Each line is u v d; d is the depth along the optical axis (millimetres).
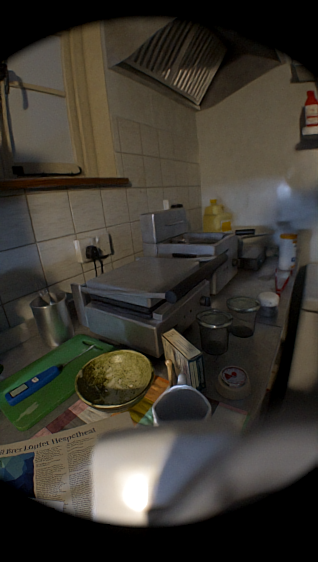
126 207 1005
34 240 688
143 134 1044
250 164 1362
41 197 690
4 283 626
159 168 1175
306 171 1192
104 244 887
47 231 720
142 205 1093
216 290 808
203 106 1392
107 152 935
